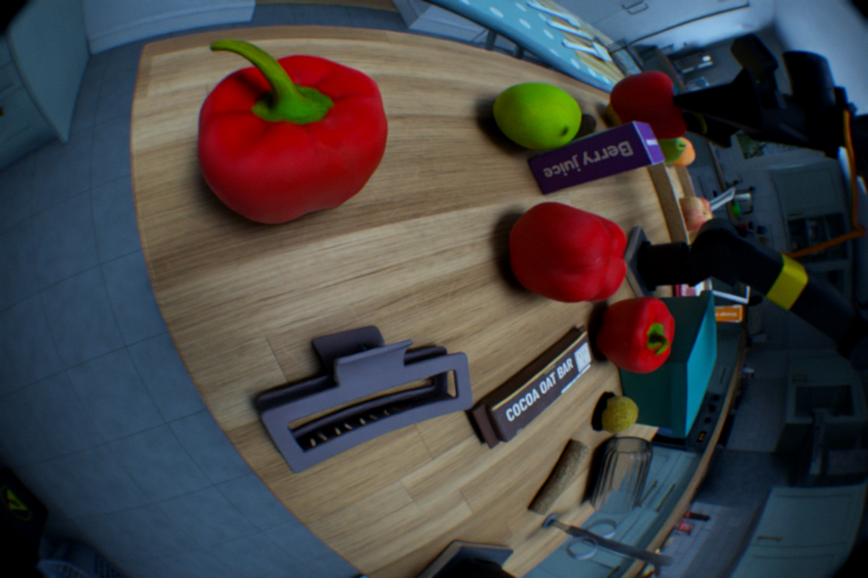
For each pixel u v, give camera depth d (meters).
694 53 1.715
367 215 0.177
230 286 0.134
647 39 1.573
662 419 0.298
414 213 0.195
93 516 0.337
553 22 0.434
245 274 0.139
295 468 0.116
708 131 0.228
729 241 0.244
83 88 0.455
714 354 0.358
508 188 0.244
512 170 0.250
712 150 1.807
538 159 0.252
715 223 0.269
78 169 0.532
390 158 0.188
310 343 0.154
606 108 0.379
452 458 0.194
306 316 0.154
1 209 0.288
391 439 0.172
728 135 0.217
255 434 0.131
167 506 0.581
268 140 0.086
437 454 0.188
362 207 0.176
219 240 0.132
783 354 1.956
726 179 1.943
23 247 0.393
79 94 0.451
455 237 0.210
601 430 0.297
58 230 0.501
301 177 0.097
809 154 1.315
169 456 0.656
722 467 1.288
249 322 0.138
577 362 0.248
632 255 0.343
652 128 0.221
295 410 0.120
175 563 0.471
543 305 0.254
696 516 0.967
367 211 0.178
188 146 0.121
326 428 0.148
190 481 0.672
